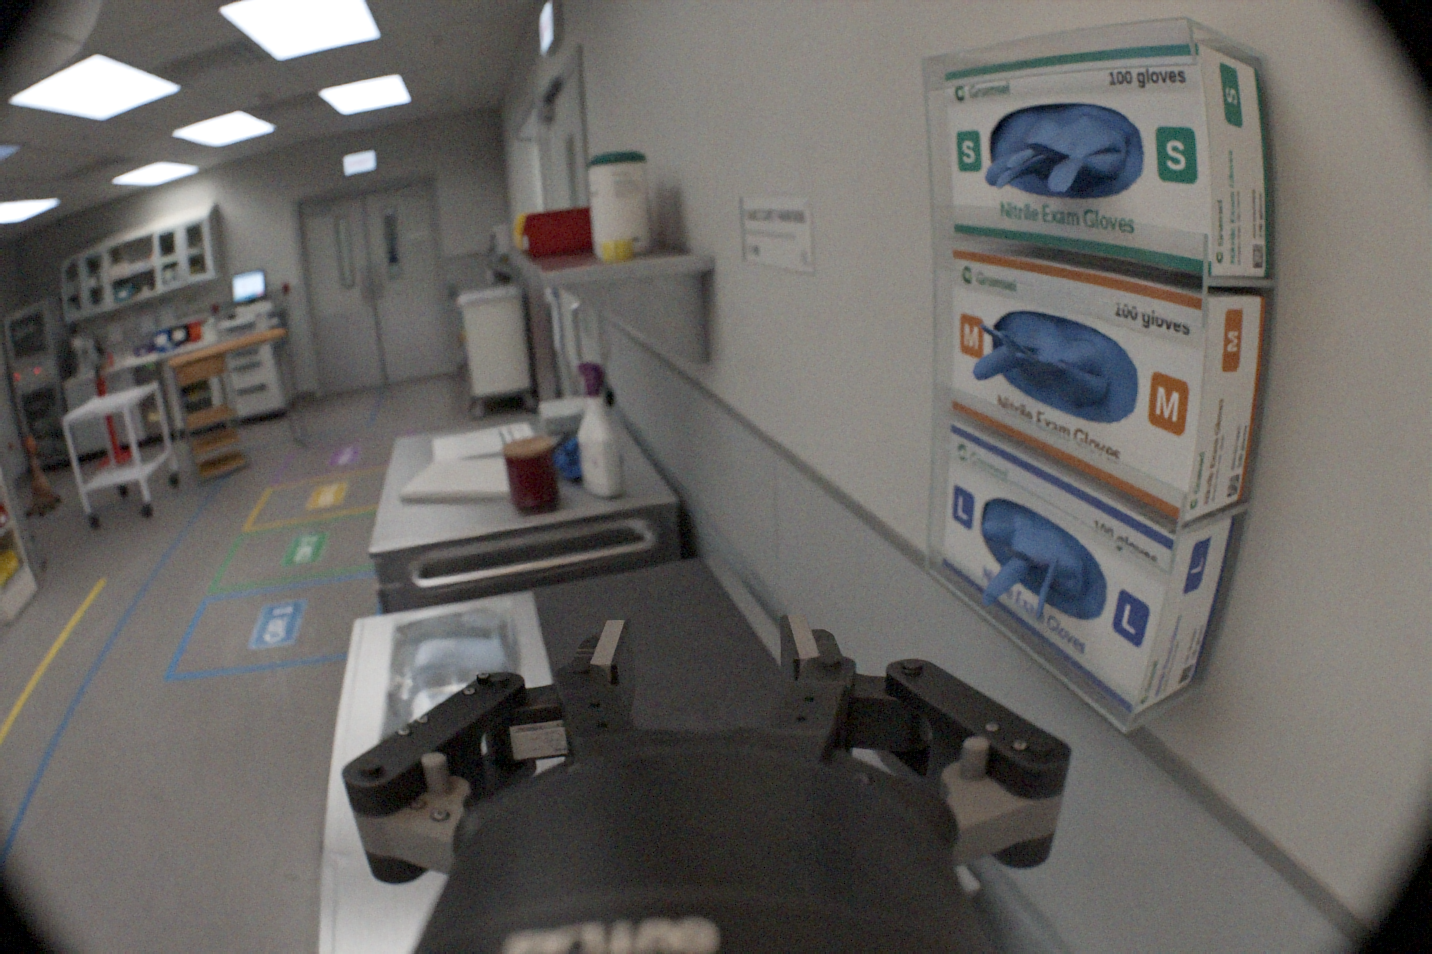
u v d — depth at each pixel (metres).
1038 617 0.440
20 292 5.577
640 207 1.379
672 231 1.528
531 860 0.067
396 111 5.914
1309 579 0.327
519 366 5.936
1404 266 0.229
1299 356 0.318
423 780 0.129
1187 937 0.405
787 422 1.111
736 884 0.059
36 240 5.503
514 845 0.072
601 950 0.051
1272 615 0.358
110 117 2.883
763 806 0.073
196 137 4.402
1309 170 0.276
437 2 2.917
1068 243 0.407
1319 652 0.318
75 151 3.213
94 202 5.435
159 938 1.316
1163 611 0.377
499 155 7.131
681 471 1.790
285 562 3.659
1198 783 0.416
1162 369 0.354
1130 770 0.494
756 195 1.065
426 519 1.562
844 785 0.082
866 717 0.165
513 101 5.177
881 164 0.727
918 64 0.617
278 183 6.473
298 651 2.840
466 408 6.344
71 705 2.279
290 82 3.748
